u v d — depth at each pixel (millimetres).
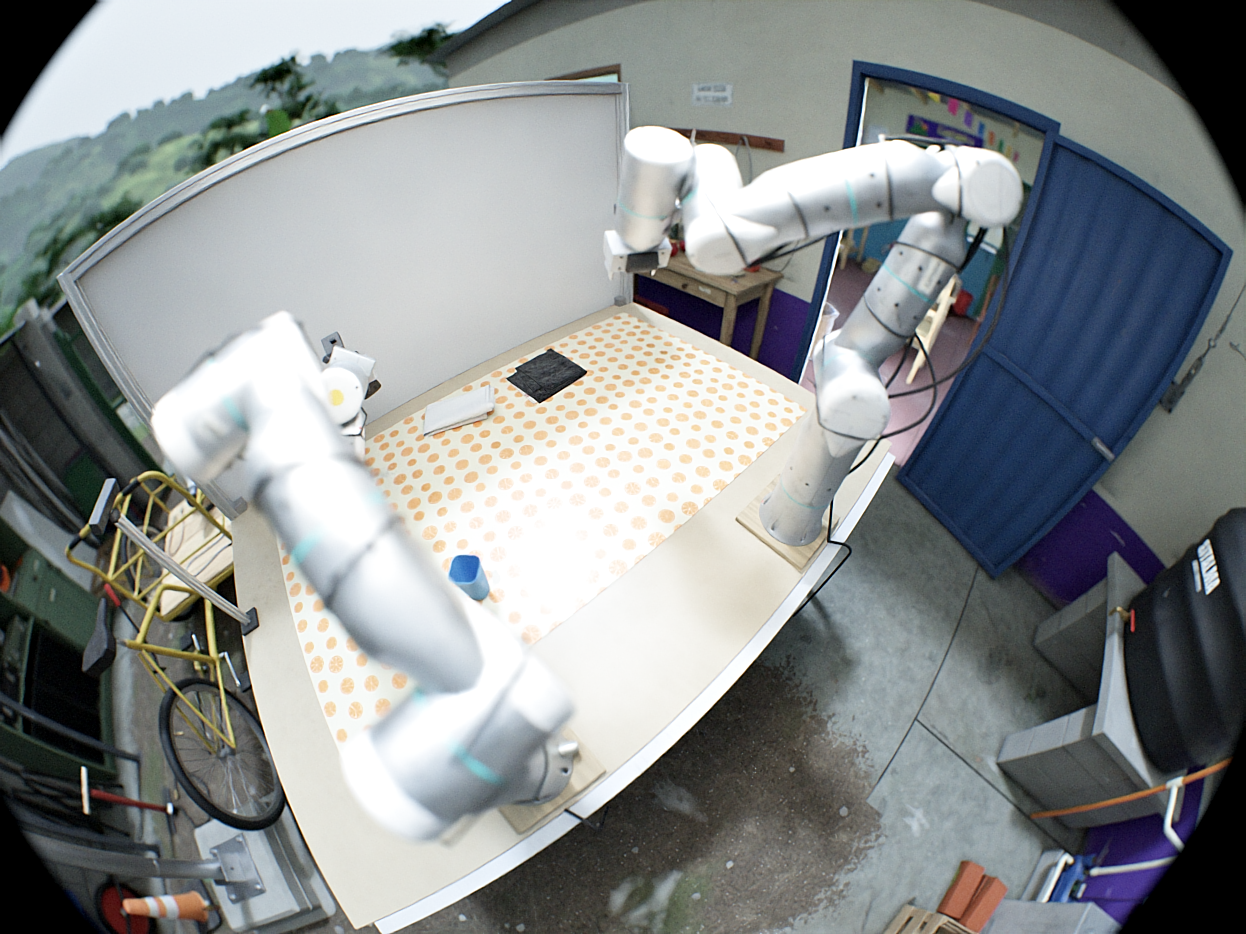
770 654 1427
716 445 1043
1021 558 1437
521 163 1000
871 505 1883
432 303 1108
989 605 1390
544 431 1104
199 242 525
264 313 756
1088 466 876
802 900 743
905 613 1458
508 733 258
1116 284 542
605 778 541
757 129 1542
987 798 790
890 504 1877
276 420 252
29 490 819
